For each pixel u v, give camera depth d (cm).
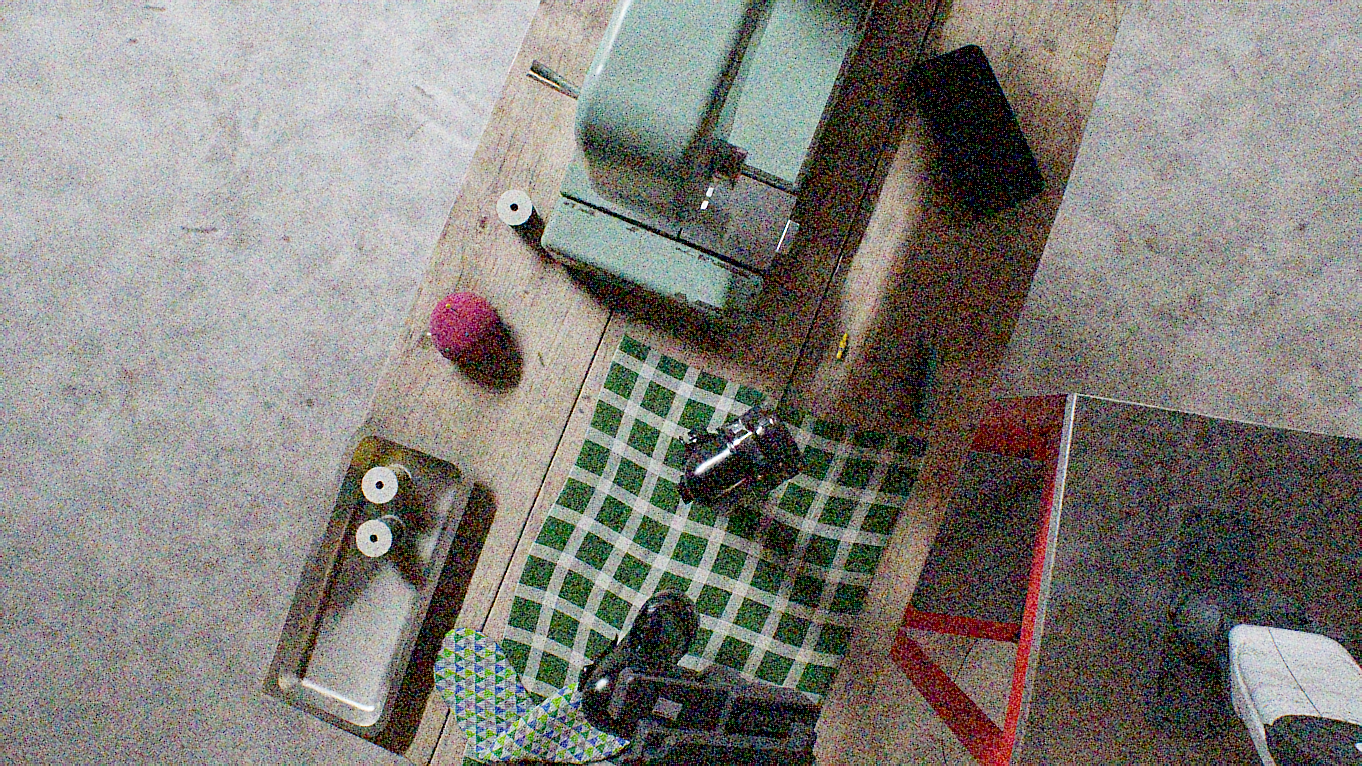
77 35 144.6
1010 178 65.7
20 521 141.5
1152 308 141.2
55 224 143.4
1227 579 64.1
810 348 66.3
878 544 65.5
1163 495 65.4
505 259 66.8
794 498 65.8
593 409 66.3
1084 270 141.5
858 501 65.7
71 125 144.0
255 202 143.2
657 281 60.4
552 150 67.1
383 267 142.5
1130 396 140.6
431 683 65.6
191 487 141.4
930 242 66.5
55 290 142.9
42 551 141.2
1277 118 142.2
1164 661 63.9
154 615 140.6
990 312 66.3
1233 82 142.5
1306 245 141.3
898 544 65.7
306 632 65.2
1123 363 140.8
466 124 143.3
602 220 60.6
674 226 50.0
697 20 39.8
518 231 66.6
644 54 39.8
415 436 66.3
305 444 141.5
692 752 31.4
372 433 64.1
